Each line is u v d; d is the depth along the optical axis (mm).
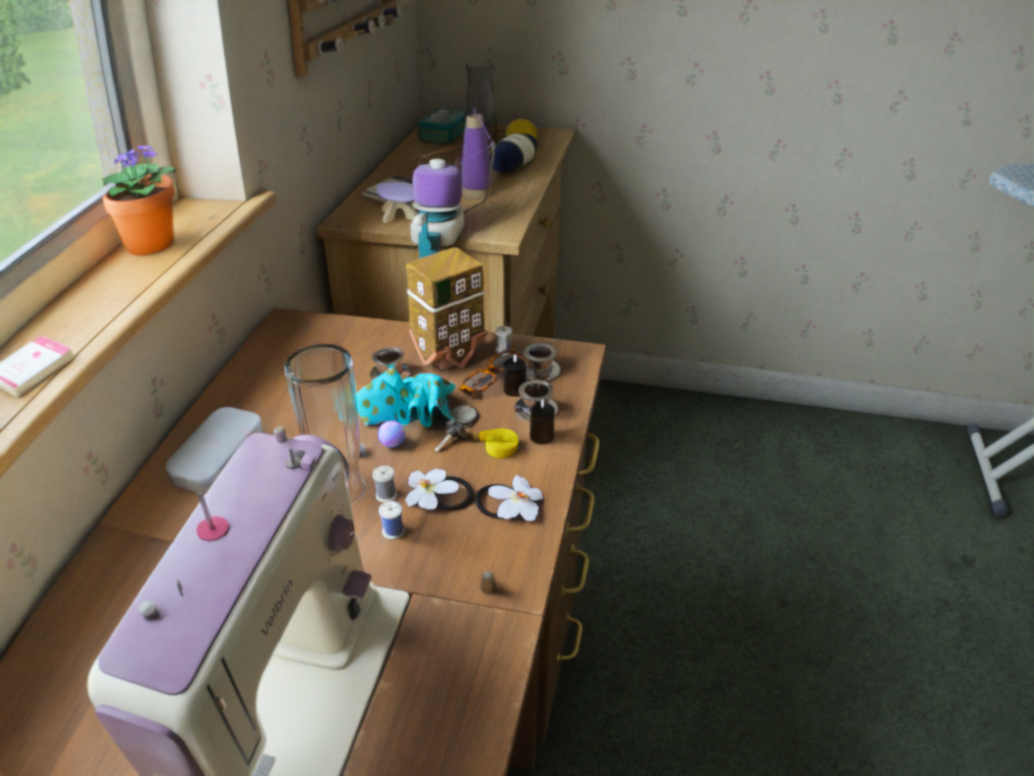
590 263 2307
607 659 1685
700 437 2287
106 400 1009
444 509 1021
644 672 1655
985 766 1403
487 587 907
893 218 2022
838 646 1689
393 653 842
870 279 2140
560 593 1319
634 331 2409
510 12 1928
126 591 895
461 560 952
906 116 1854
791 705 1572
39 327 987
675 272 2266
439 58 2037
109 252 1161
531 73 2014
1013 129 1793
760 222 2120
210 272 1233
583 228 2247
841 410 2386
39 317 1008
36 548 887
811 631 1727
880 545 1932
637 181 2130
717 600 1810
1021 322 2095
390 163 1841
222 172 1283
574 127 2078
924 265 2076
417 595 908
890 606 1772
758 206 2095
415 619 880
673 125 2017
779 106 1924
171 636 571
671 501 2078
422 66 2059
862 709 1550
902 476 2140
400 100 1968
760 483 2129
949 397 2287
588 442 2271
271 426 1154
